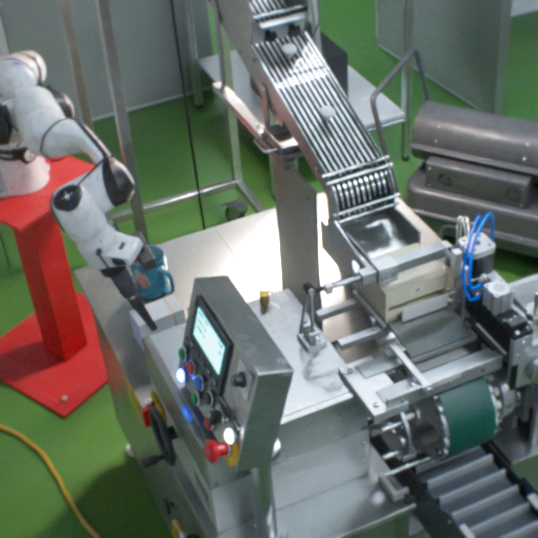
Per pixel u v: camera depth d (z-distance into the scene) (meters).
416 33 4.592
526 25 5.030
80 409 3.141
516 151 3.330
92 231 2.116
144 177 4.151
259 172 4.125
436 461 2.046
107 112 4.533
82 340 3.328
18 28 4.145
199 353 1.789
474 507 1.947
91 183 2.172
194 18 4.454
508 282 3.487
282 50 2.167
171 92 4.612
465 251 1.888
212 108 4.562
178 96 4.641
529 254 3.424
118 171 2.177
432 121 3.445
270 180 4.074
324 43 3.957
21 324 3.457
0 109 2.408
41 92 2.360
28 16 4.135
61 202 2.093
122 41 4.372
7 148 2.815
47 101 2.338
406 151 4.090
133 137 4.407
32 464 2.975
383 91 4.587
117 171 2.176
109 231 2.157
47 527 2.791
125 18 4.319
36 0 4.111
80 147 2.289
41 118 2.296
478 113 3.428
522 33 4.963
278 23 2.152
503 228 3.410
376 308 1.986
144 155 4.285
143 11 4.335
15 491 2.898
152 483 2.618
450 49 4.406
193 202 3.987
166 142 4.356
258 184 4.057
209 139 4.353
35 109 2.314
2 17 4.092
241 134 4.368
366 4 5.333
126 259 2.141
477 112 3.435
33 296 3.193
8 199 2.879
